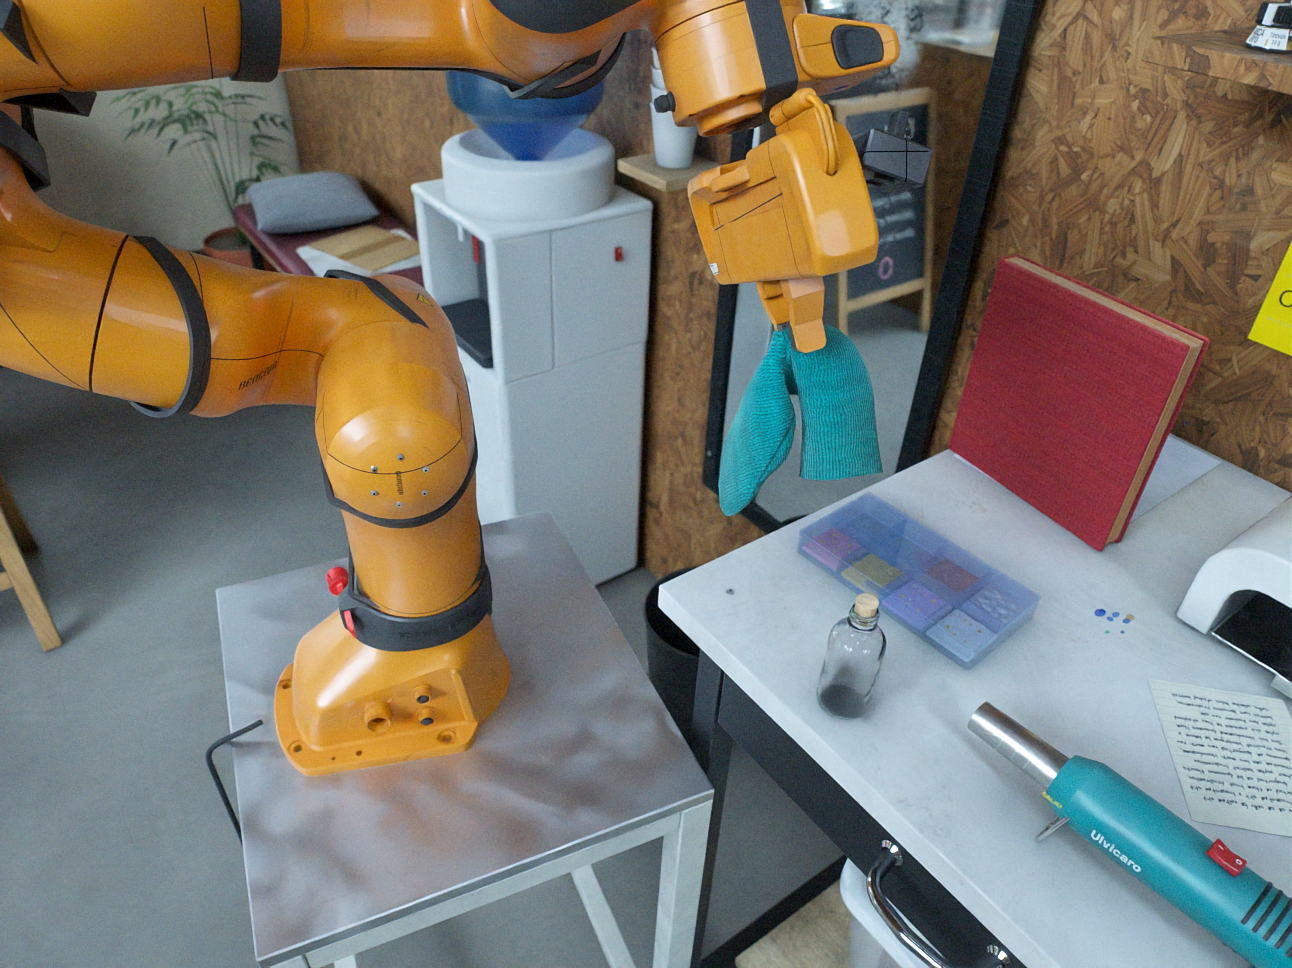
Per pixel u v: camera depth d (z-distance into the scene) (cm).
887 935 99.7
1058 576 77.2
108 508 222.0
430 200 156.0
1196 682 67.7
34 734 166.4
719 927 142.2
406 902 69.7
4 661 180.5
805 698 65.3
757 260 53.1
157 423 253.8
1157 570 78.3
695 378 169.0
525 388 161.6
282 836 73.8
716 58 47.5
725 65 47.5
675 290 165.0
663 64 50.4
